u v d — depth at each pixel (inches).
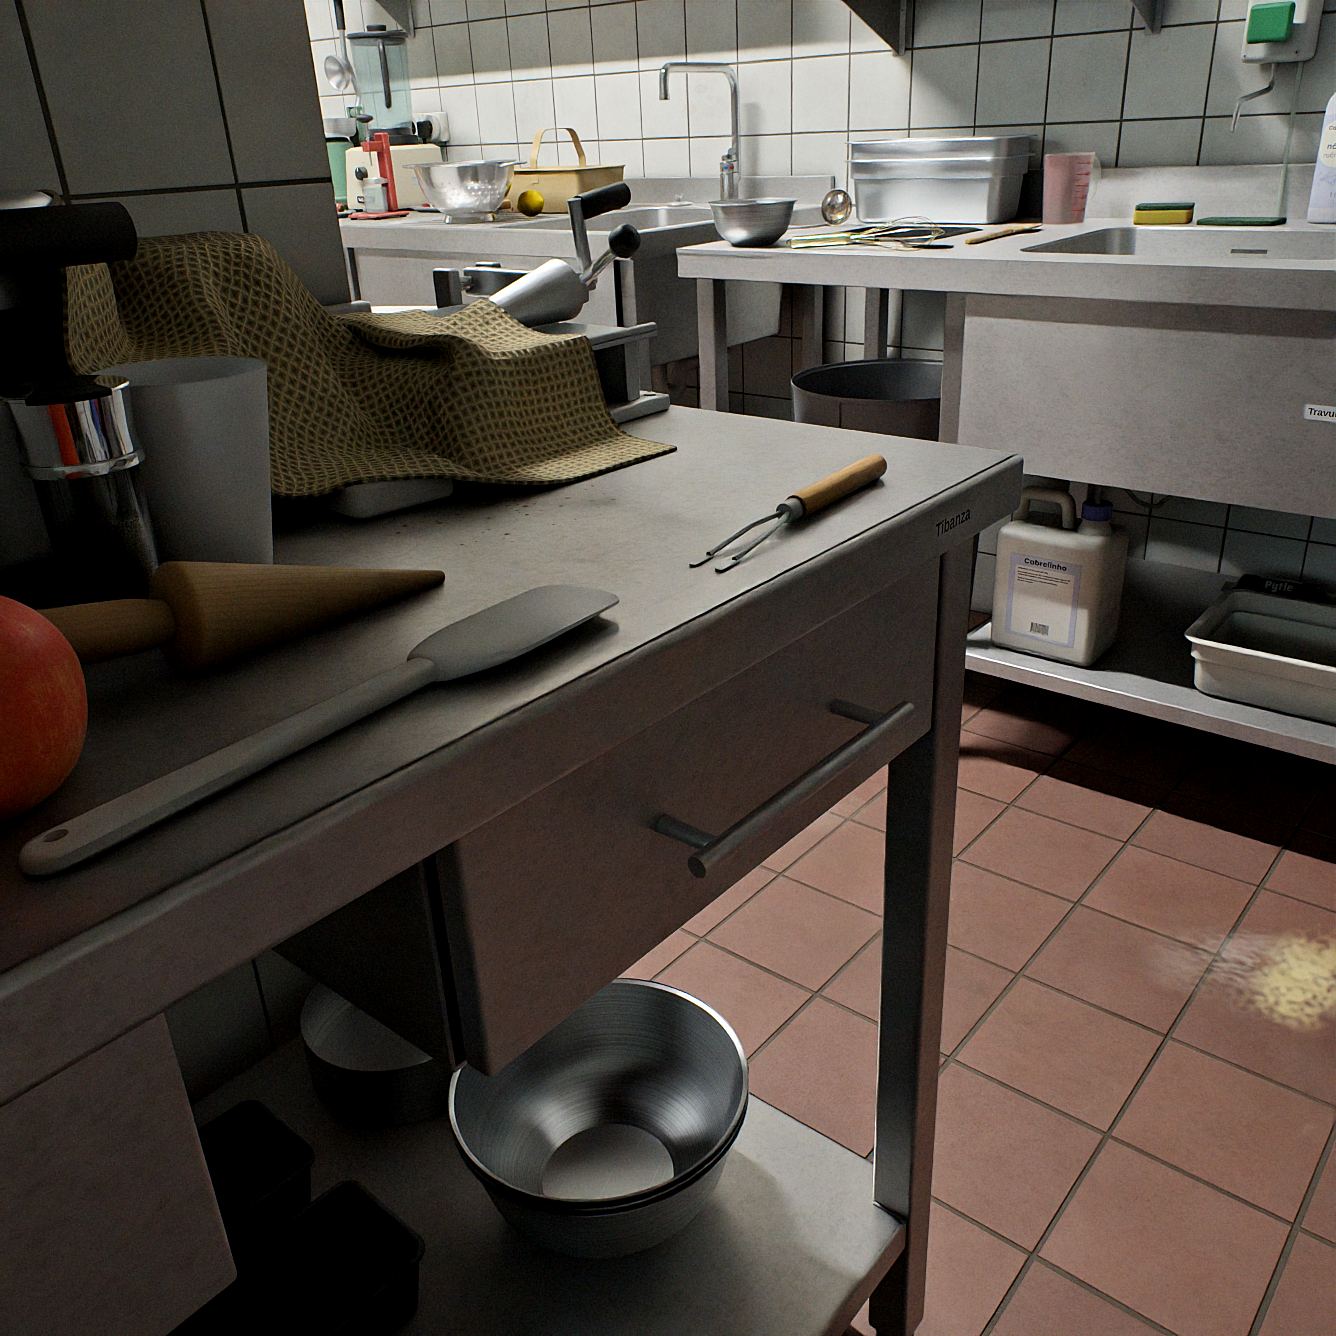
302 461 28.06
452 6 125.04
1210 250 80.29
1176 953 64.81
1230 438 64.53
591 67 116.28
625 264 87.88
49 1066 13.36
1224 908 68.23
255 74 40.49
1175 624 84.01
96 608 18.38
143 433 21.11
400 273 103.66
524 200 107.92
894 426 83.49
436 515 27.53
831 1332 37.65
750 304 101.48
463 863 19.21
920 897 35.13
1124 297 65.05
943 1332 45.37
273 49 40.77
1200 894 69.52
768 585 22.63
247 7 39.76
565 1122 44.04
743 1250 39.95
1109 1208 50.12
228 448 21.72
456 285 39.12
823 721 27.43
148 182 38.60
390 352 33.13
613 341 34.15
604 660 19.63
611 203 37.57
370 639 20.89
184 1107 16.11
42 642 15.16
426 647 19.35
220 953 14.77
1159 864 72.40
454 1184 42.96
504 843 19.85
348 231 105.84
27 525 23.15
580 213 36.84
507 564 24.21
